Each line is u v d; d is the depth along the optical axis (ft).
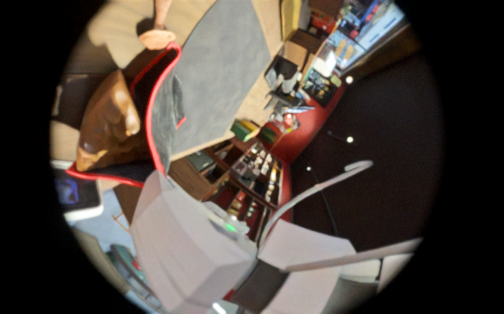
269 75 1.171
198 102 0.611
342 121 8.006
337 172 5.322
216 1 0.175
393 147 1.875
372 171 2.699
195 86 0.499
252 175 7.333
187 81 0.429
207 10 0.198
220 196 5.143
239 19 0.330
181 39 0.243
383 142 2.597
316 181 6.857
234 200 4.666
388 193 1.362
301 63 1.176
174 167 3.693
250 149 9.700
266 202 5.593
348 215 2.618
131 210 1.347
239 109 1.298
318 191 5.918
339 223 2.739
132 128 0.165
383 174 1.996
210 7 0.190
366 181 2.786
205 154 5.697
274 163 10.826
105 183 0.183
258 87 1.305
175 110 0.432
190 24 0.213
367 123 4.361
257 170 7.700
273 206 5.504
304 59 1.032
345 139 6.314
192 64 0.379
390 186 1.407
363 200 2.379
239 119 1.548
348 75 8.199
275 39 0.725
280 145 15.307
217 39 0.365
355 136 5.233
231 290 1.183
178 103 0.445
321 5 2.397
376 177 2.315
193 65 0.388
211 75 0.539
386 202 1.260
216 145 7.333
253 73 0.922
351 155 4.834
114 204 1.613
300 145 14.303
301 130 13.840
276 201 6.225
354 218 2.226
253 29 0.456
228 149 8.129
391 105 2.341
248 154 8.742
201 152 5.681
